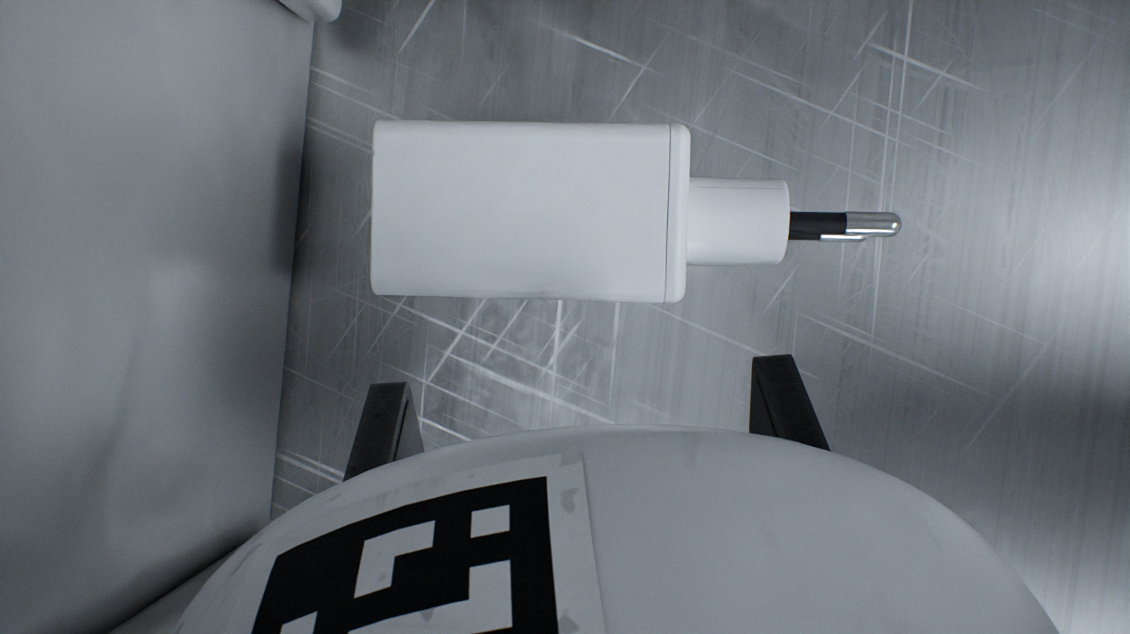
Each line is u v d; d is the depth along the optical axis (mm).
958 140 175
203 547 156
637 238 131
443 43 181
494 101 181
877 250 177
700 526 56
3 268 99
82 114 110
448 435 185
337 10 167
